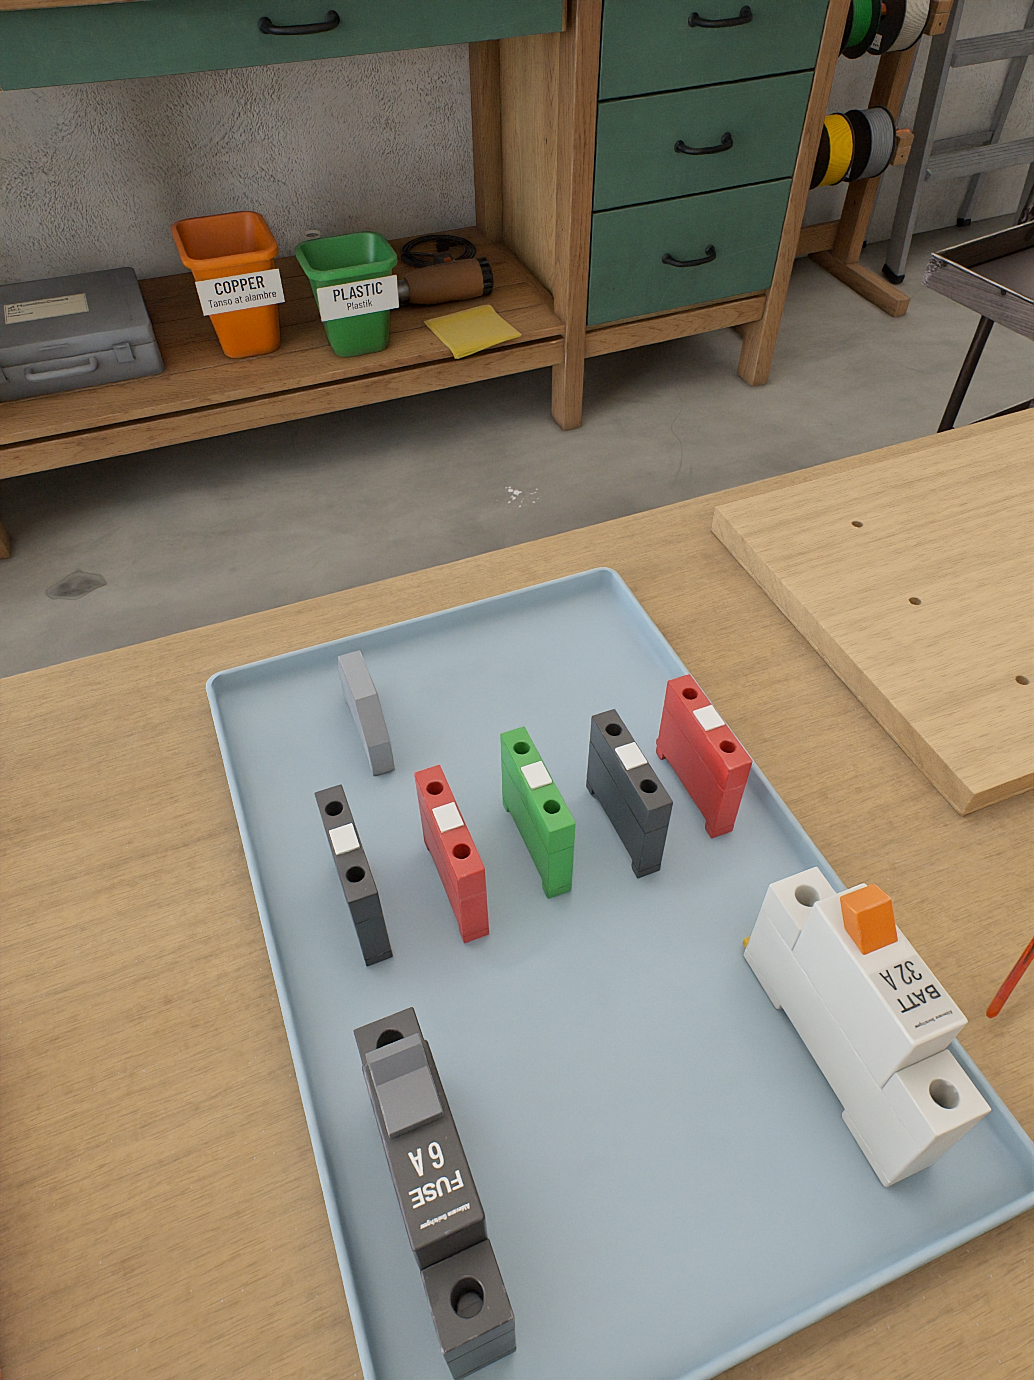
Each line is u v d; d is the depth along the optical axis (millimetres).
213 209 2016
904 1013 249
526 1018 318
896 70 2218
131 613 1693
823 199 2578
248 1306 266
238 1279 271
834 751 399
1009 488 498
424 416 2134
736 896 349
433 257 2045
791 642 443
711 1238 274
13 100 1770
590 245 1812
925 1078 256
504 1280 267
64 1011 324
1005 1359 259
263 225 1749
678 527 503
